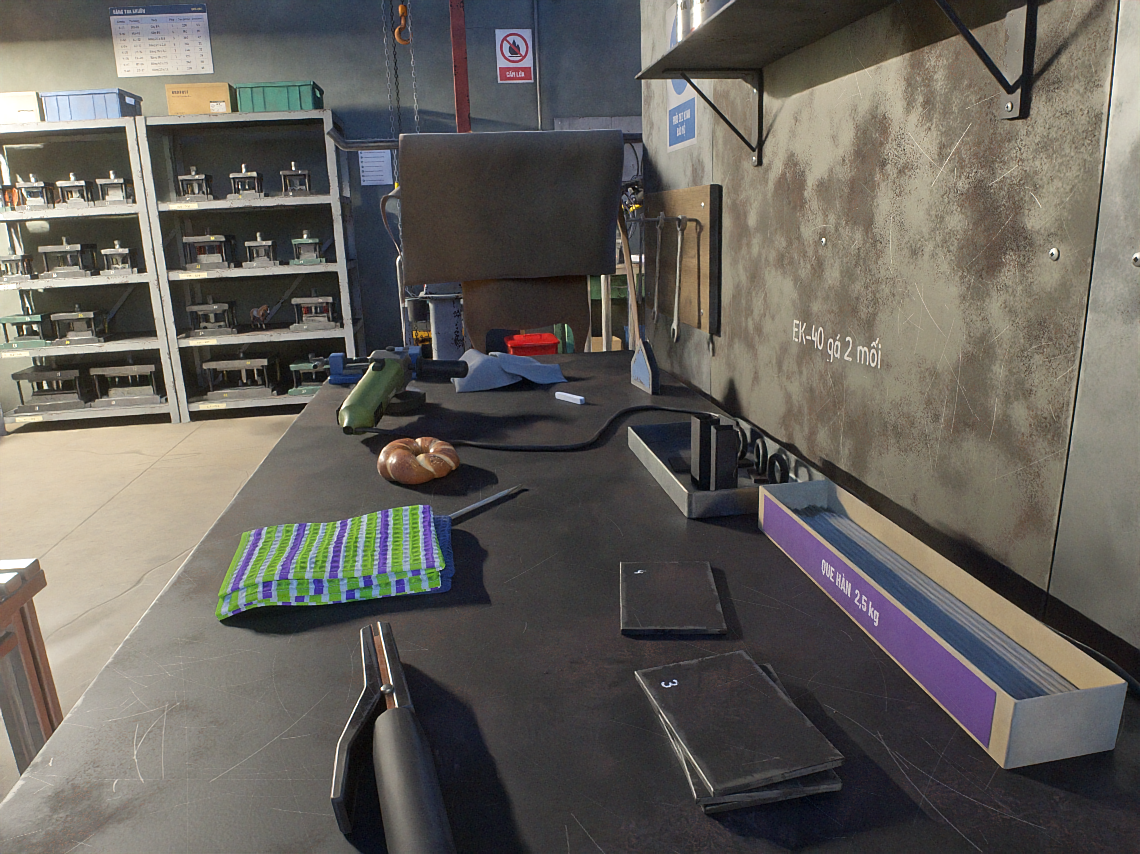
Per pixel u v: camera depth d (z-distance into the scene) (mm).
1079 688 454
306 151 5029
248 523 833
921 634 495
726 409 1377
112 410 4627
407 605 640
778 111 1067
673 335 1476
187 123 4569
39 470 3823
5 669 659
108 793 427
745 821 395
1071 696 414
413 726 436
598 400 1345
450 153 1785
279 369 5030
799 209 1028
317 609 638
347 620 618
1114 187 527
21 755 677
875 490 888
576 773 436
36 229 4899
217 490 3429
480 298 1948
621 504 851
